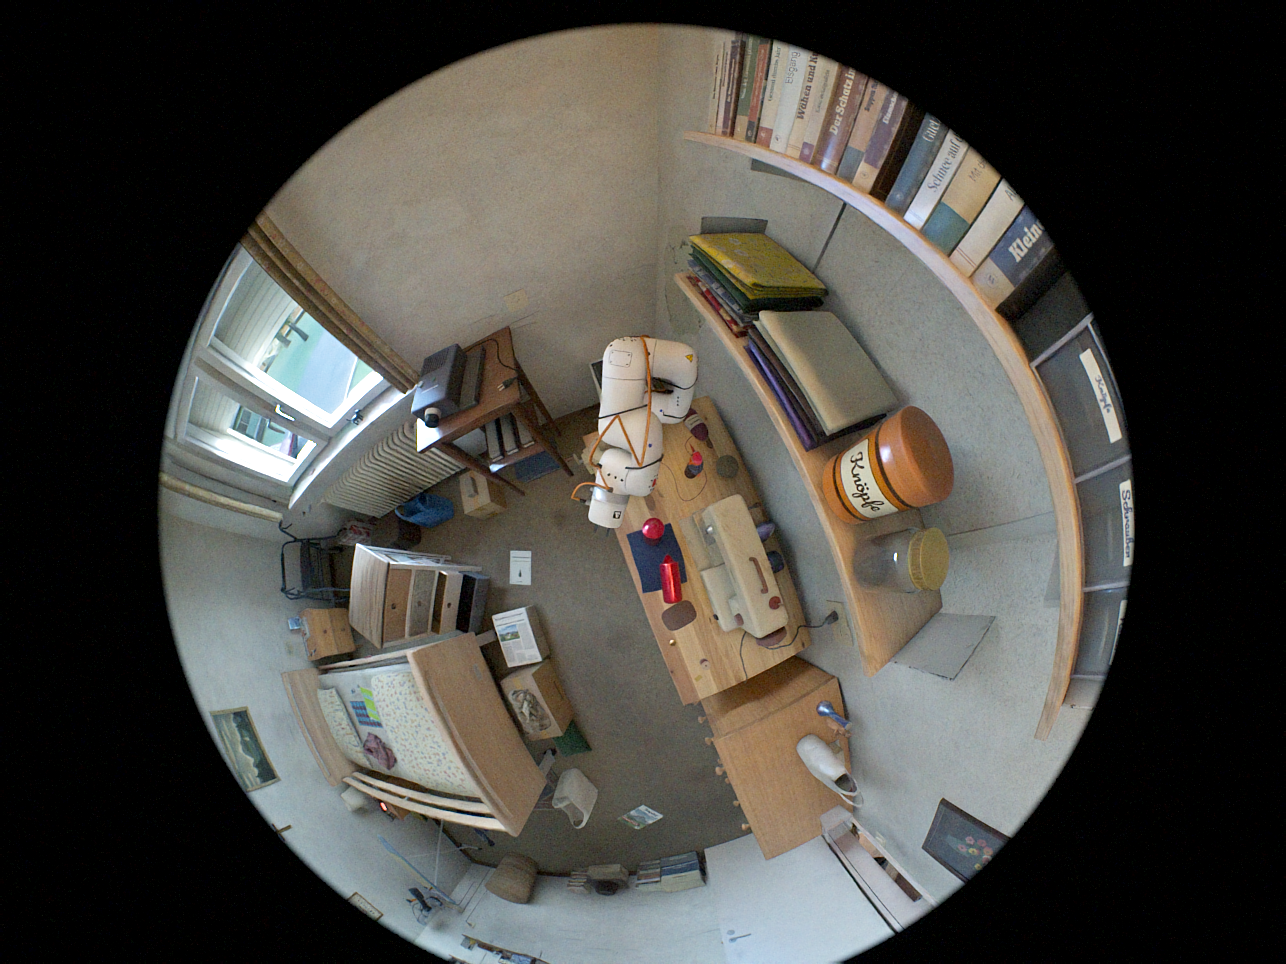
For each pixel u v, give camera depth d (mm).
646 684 1474
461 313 749
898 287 194
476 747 803
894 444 191
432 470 1444
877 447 218
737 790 608
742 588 598
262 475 513
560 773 1330
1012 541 144
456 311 728
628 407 464
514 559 1625
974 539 212
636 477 513
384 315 540
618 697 1459
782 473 759
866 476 240
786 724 658
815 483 331
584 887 794
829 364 293
